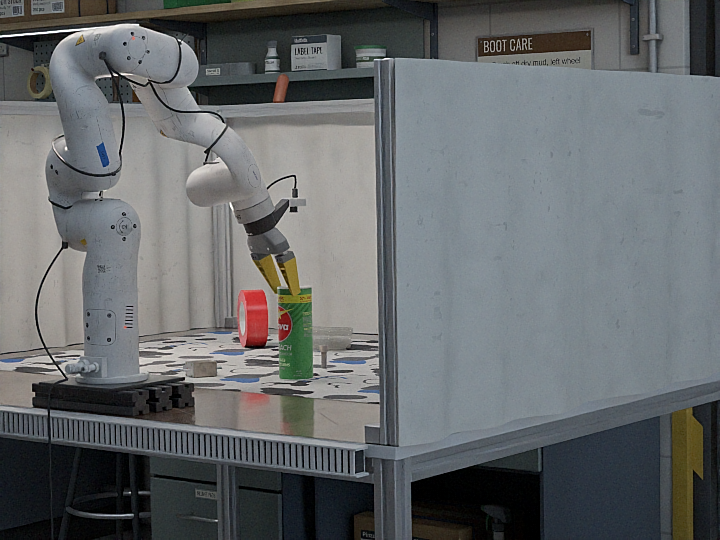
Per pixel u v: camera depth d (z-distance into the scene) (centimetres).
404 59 250.1
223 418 283.7
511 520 426.6
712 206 327.4
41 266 398.8
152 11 520.5
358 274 420.2
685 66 444.3
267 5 492.7
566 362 284.0
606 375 299.1
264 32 528.0
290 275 325.3
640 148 303.7
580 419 296.5
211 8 505.9
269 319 439.2
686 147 319.5
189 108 307.1
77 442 289.6
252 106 430.7
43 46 586.6
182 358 372.0
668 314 314.6
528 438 285.1
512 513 453.7
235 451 268.2
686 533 450.7
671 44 445.5
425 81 253.2
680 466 450.7
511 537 454.0
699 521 452.7
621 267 301.1
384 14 499.8
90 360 296.3
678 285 319.0
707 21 453.5
